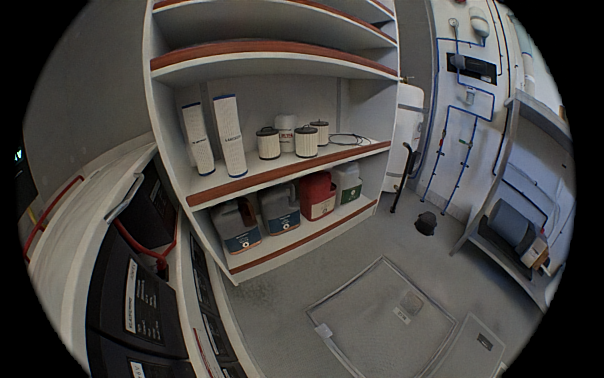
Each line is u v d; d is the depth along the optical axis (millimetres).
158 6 88
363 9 333
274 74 566
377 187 855
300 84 641
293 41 515
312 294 573
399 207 985
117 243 148
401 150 837
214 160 620
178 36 249
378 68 442
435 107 736
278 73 558
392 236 788
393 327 390
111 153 349
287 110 678
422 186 1036
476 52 267
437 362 175
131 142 392
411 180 1111
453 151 724
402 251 693
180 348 145
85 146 246
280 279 640
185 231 433
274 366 316
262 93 586
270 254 617
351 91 772
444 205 885
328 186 731
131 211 295
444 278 494
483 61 258
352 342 378
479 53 252
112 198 125
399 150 842
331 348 371
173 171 304
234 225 569
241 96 552
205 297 432
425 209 935
